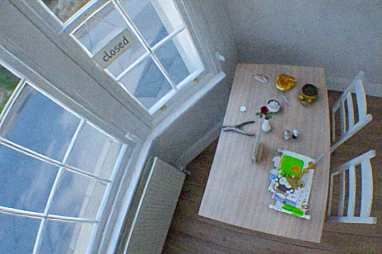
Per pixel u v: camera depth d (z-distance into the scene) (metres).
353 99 1.569
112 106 0.970
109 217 1.060
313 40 1.302
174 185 1.577
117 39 0.748
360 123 0.784
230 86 1.631
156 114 1.275
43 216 0.677
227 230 1.526
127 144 1.207
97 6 0.608
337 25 1.066
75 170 0.853
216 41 1.168
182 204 1.790
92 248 0.954
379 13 0.794
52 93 0.684
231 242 1.462
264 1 1.156
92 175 0.963
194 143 1.820
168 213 1.536
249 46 1.655
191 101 1.310
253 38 1.546
